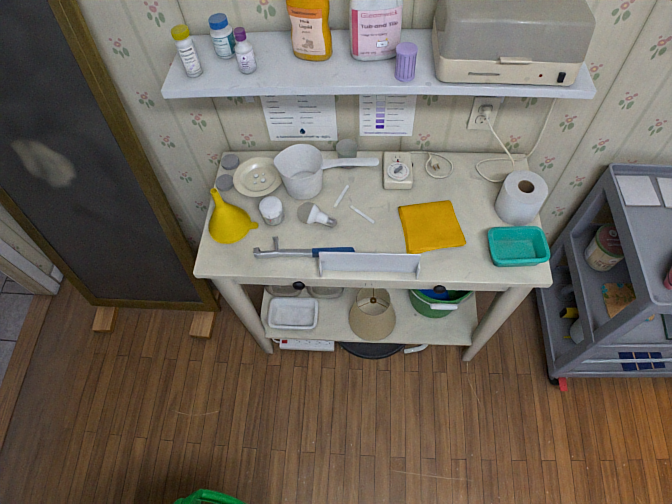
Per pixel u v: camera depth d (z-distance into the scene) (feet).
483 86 2.782
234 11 3.089
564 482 4.994
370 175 4.138
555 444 5.219
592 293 4.541
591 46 3.120
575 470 5.050
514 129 3.927
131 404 5.779
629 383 5.510
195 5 3.054
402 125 3.985
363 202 3.987
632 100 3.511
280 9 3.063
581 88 2.735
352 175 4.150
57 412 5.761
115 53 3.434
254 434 5.514
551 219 5.110
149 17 3.145
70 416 5.727
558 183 4.534
